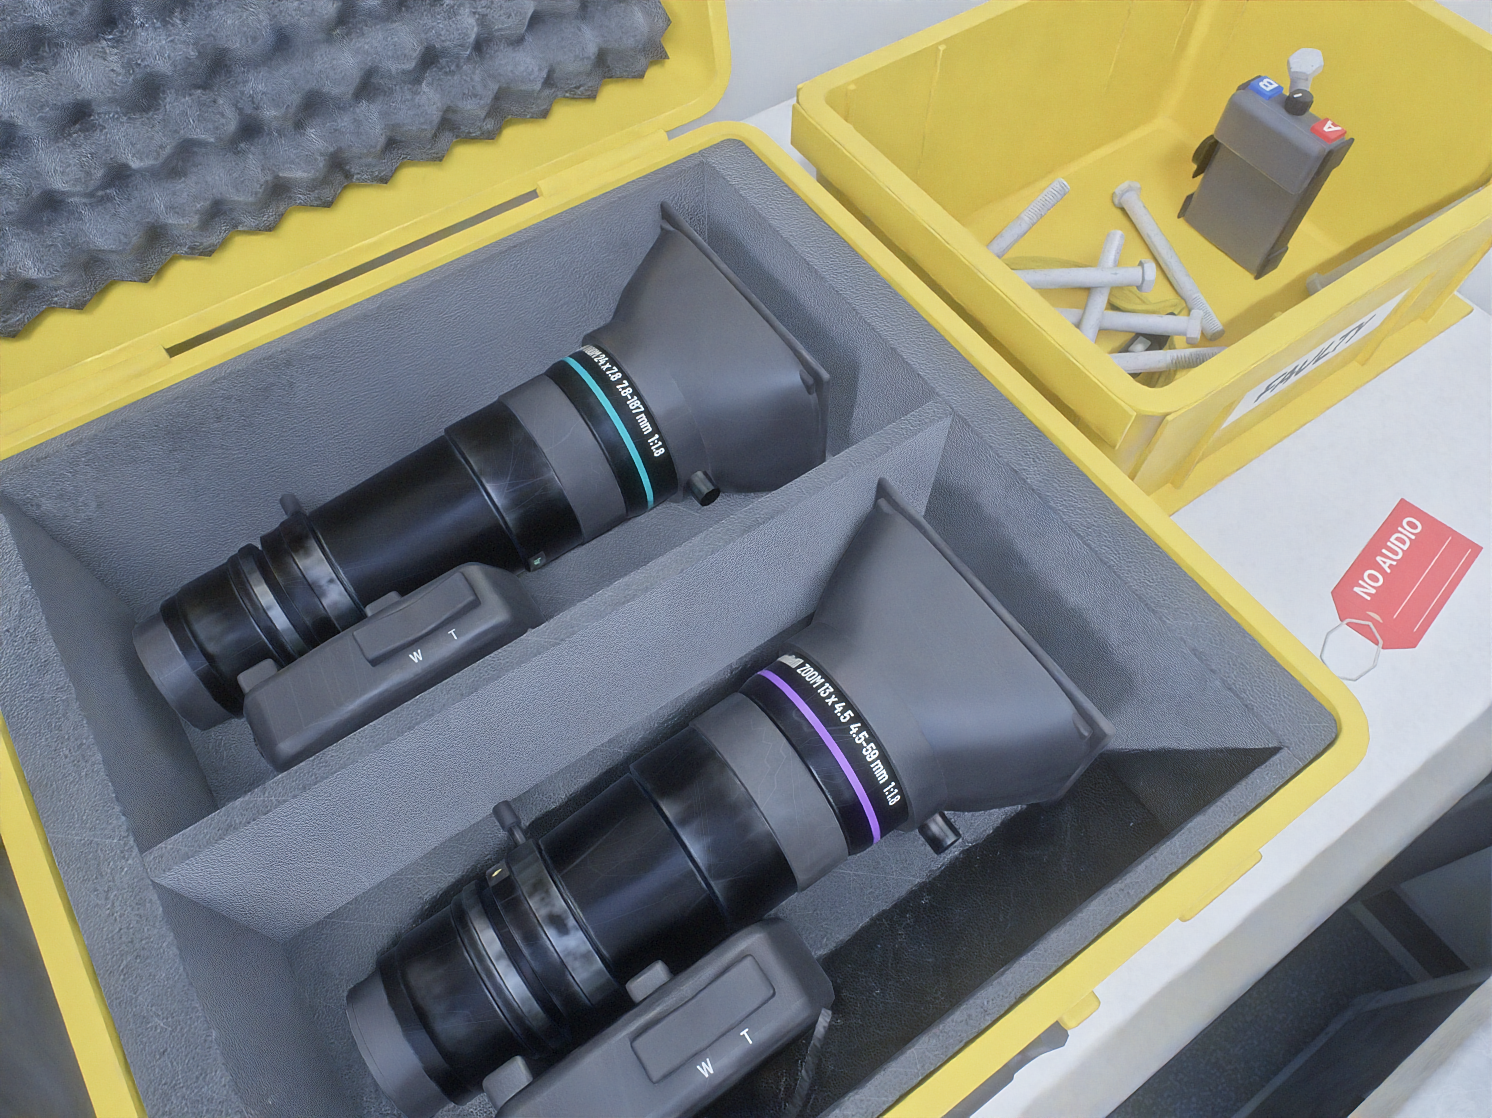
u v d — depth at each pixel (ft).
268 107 1.586
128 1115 1.124
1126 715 1.660
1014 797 1.582
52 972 1.195
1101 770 1.783
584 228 1.870
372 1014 1.353
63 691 1.382
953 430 1.669
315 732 1.513
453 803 1.616
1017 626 1.478
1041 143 2.544
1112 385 1.637
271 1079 1.271
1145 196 2.642
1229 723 1.444
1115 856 1.710
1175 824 1.700
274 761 1.509
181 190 1.605
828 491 1.579
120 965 1.212
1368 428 2.305
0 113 1.427
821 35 2.899
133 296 1.681
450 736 1.444
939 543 1.547
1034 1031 1.178
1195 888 1.260
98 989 1.203
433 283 1.763
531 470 1.717
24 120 1.423
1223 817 1.317
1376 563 2.126
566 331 2.042
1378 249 2.325
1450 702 1.979
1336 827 1.855
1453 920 3.736
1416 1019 2.992
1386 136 2.333
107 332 1.632
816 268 1.788
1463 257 2.179
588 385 1.758
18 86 1.409
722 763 1.453
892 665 1.480
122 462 1.660
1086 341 1.683
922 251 1.865
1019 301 1.725
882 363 1.752
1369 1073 2.873
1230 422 2.053
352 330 1.734
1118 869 1.699
